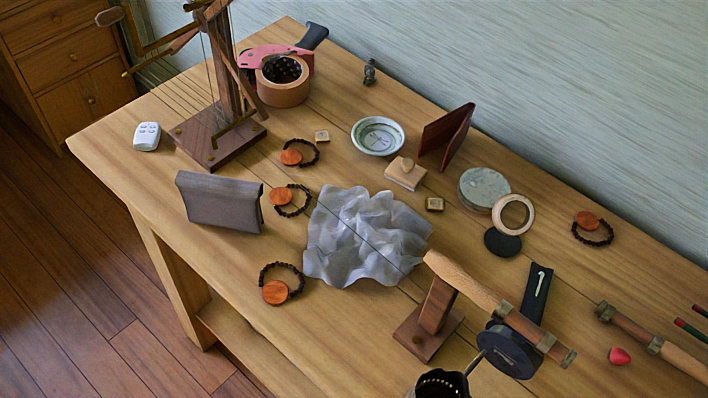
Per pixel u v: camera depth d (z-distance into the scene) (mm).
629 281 819
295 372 1335
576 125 882
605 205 936
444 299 652
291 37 1145
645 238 870
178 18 1617
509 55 892
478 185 890
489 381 714
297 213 856
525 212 890
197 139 928
